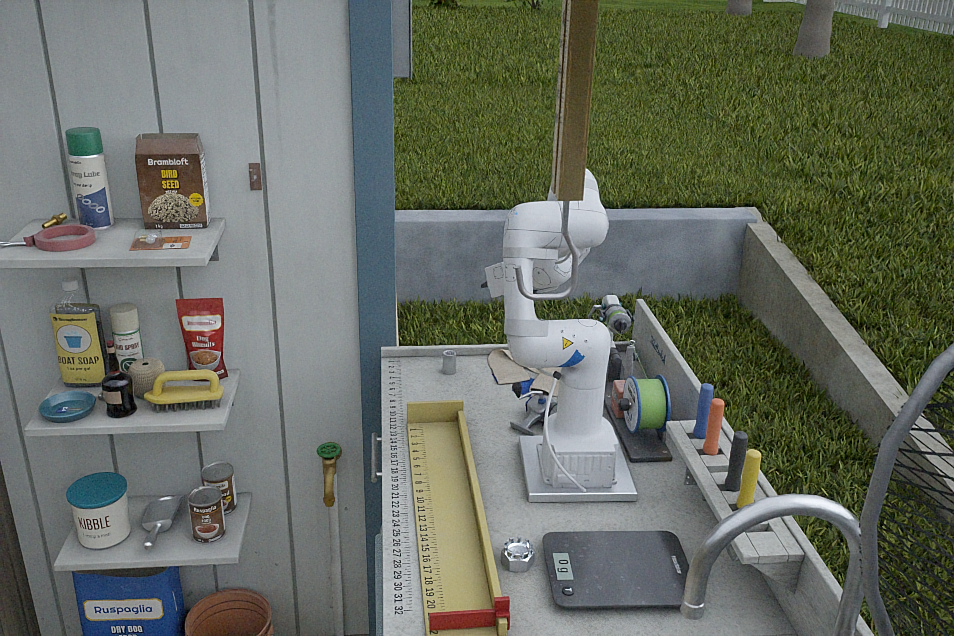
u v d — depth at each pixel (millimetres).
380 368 2096
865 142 6317
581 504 1523
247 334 2044
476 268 4837
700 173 5592
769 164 5852
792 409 3895
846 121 7252
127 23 1744
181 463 2167
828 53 10528
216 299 1949
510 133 6525
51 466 2134
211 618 2308
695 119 7199
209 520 2006
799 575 1243
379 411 2144
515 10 14856
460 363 1993
